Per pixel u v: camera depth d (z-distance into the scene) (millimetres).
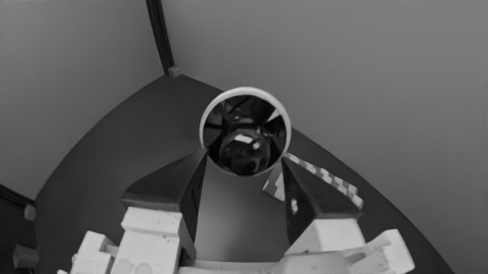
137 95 456
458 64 69
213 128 96
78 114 307
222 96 89
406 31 101
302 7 169
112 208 293
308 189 71
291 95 356
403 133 233
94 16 144
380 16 110
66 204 270
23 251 414
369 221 347
